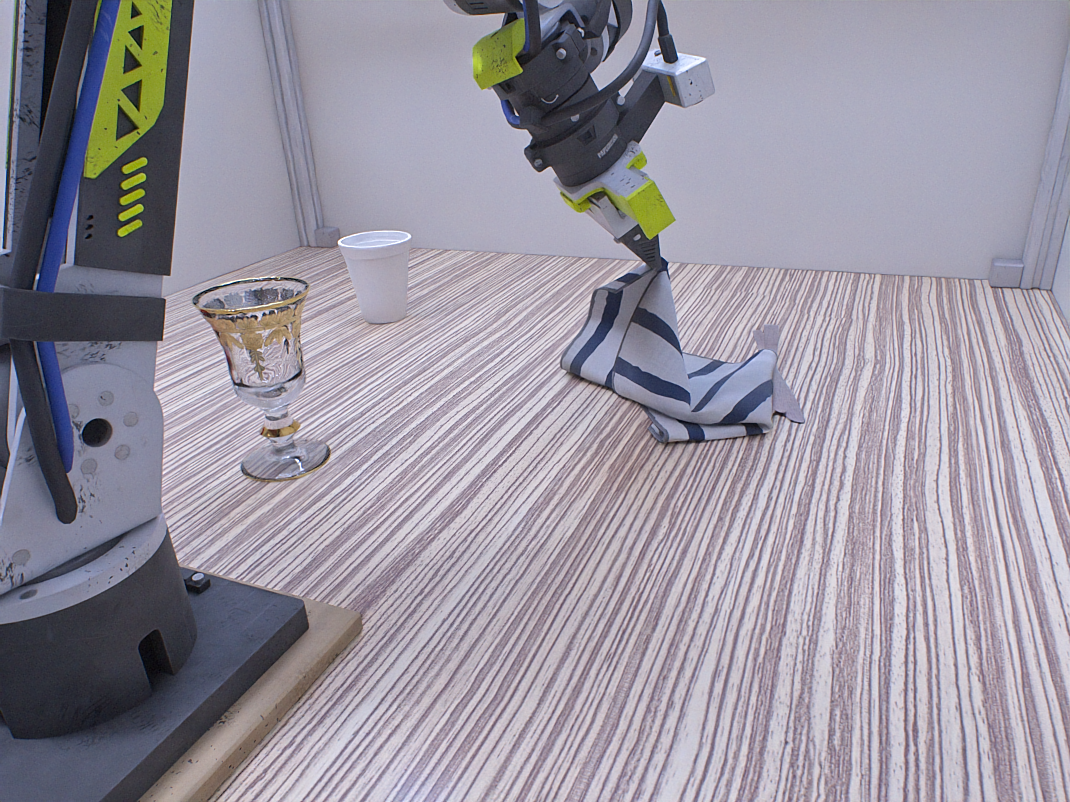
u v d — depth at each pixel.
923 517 0.489
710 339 0.790
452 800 0.323
